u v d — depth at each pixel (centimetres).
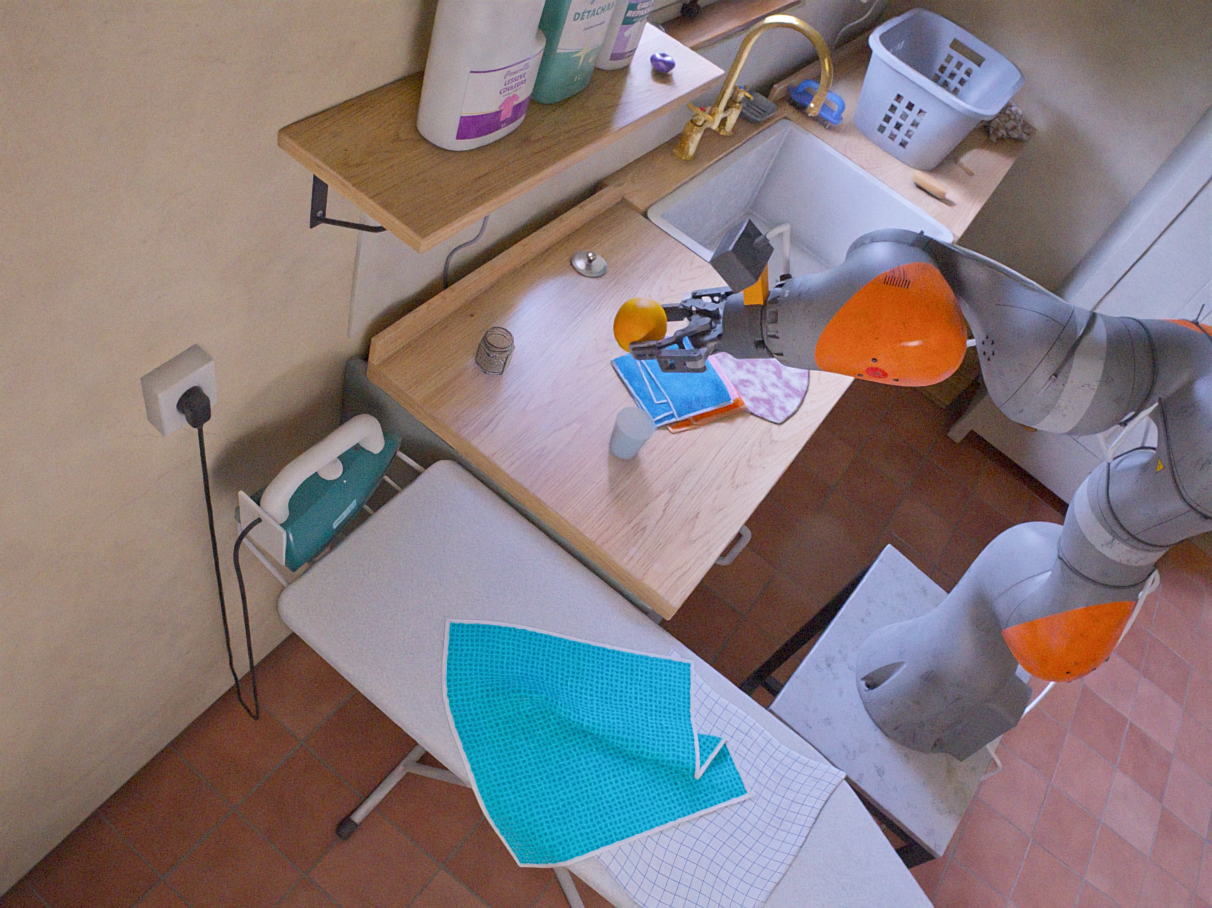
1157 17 231.6
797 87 219.3
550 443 135.0
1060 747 243.6
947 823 137.8
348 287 124.6
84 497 101.8
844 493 275.5
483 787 105.0
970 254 93.4
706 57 177.2
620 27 111.5
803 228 230.2
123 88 70.0
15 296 74.0
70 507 100.5
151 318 92.9
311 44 86.2
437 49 87.8
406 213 88.7
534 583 123.8
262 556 115.3
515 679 113.6
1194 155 214.0
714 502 138.0
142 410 101.7
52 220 72.5
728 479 141.7
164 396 97.9
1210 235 218.9
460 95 90.6
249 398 121.0
